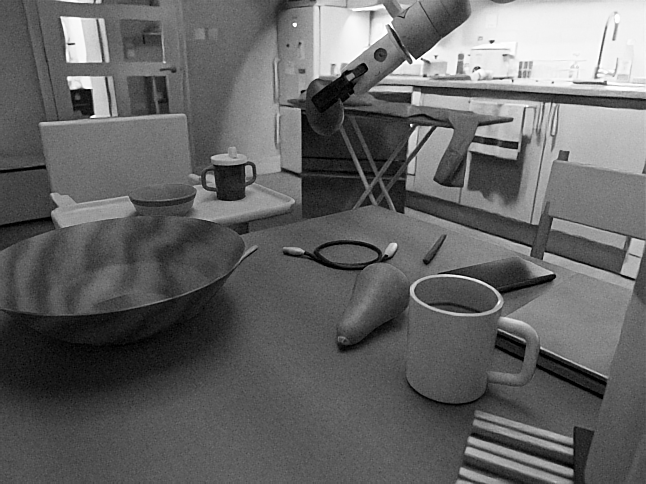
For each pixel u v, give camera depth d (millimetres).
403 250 785
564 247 2687
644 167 2236
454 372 418
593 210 1040
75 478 356
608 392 298
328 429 405
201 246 641
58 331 446
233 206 974
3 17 3086
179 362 493
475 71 3098
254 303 613
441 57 3665
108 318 427
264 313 589
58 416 418
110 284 622
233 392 449
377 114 1749
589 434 365
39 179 3115
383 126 2578
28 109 3312
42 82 3299
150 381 464
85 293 598
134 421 413
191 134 4045
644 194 961
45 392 448
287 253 771
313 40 3868
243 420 414
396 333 547
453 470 365
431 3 729
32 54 3235
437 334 411
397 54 757
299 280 677
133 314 434
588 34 2819
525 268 693
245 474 360
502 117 1671
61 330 442
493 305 440
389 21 3996
